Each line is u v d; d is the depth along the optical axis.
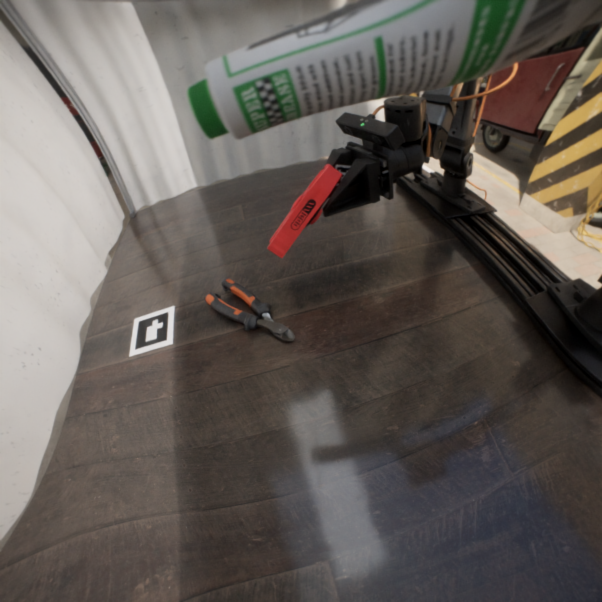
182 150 0.840
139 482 0.324
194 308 0.540
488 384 0.372
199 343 0.482
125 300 0.585
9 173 0.417
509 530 0.246
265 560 0.258
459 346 0.423
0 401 0.327
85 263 0.591
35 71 0.565
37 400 0.375
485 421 0.337
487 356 0.403
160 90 0.672
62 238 0.514
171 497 0.311
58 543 0.281
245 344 0.472
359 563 0.247
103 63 0.599
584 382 0.340
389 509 0.286
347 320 0.483
